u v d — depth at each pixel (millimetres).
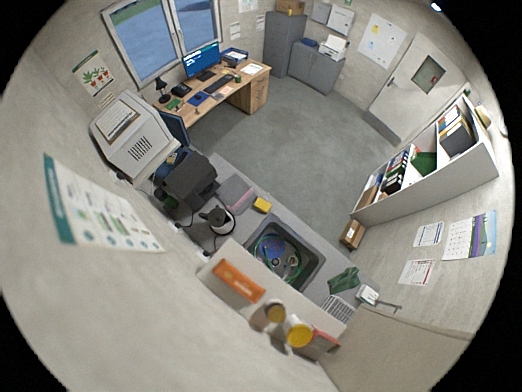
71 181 296
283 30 1975
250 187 1264
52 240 141
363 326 447
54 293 91
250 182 1285
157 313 241
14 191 94
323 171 2324
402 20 903
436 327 178
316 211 2147
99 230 290
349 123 2634
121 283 229
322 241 1151
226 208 1224
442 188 783
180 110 1740
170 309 284
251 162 2355
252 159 2369
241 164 2345
